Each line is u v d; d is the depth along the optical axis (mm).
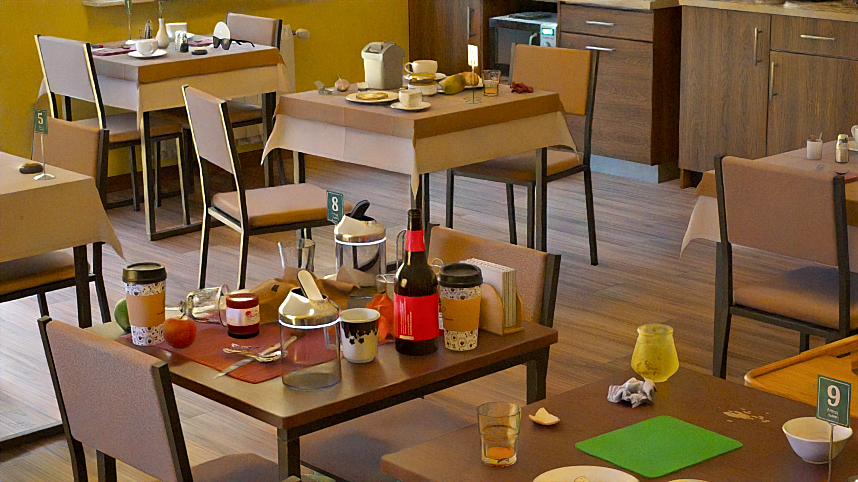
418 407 3760
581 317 5931
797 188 4309
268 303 3413
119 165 7982
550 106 6031
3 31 7446
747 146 7510
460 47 8711
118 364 2959
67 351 3090
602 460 2685
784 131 7345
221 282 6434
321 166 8470
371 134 5751
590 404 2934
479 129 5803
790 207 4348
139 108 6823
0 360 5563
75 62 6907
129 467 4644
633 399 2919
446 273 3222
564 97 6464
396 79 6176
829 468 2487
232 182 7945
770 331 5743
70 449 3237
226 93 7134
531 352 3330
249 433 4882
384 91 6001
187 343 3250
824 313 4416
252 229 5544
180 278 6497
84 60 6848
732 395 2968
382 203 7667
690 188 7870
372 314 3198
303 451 3552
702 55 7605
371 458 3471
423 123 5607
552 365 5431
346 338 3155
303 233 6195
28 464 4676
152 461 2996
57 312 6084
